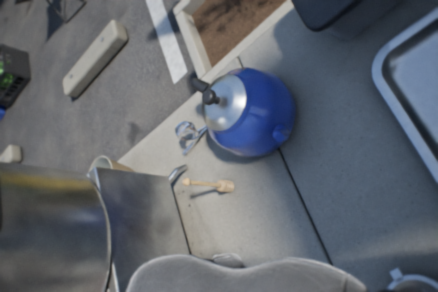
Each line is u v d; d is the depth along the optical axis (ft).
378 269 1.541
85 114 7.949
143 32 7.039
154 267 0.464
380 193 1.583
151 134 2.641
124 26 7.405
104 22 8.032
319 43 1.884
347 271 1.621
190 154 2.356
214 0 4.221
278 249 1.851
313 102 1.852
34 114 9.596
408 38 1.539
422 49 1.550
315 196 1.768
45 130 9.045
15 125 10.291
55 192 1.577
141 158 2.671
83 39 8.524
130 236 1.824
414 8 1.609
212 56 4.103
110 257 1.640
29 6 11.060
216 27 4.133
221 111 1.720
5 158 9.539
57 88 8.984
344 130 1.727
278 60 2.029
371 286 1.548
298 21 1.986
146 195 2.044
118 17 7.691
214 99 1.678
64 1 9.500
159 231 1.974
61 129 8.530
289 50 1.994
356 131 1.691
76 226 1.546
